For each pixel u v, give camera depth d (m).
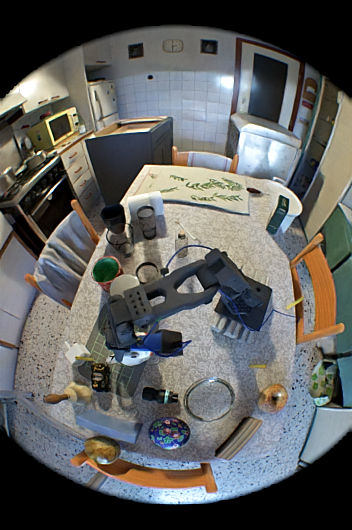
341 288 0.771
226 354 0.399
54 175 1.059
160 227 0.620
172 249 0.569
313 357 0.964
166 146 1.445
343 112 0.460
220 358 0.395
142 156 1.205
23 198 0.815
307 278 1.345
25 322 1.123
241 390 0.344
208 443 0.262
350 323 0.614
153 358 0.398
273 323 0.435
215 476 0.482
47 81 0.493
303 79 0.610
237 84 1.064
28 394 0.718
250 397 0.330
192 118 1.627
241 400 0.328
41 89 0.510
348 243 0.751
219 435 0.275
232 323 0.414
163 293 0.238
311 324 1.116
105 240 0.592
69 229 0.609
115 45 0.579
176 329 0.438
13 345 0.879
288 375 0.346
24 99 0.413
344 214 0.862
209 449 0.249
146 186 0.752
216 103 1.377
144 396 0.316
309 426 0.607
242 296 0.399
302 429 0.613
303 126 1.235
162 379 0.369
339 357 0.630
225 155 1.940
